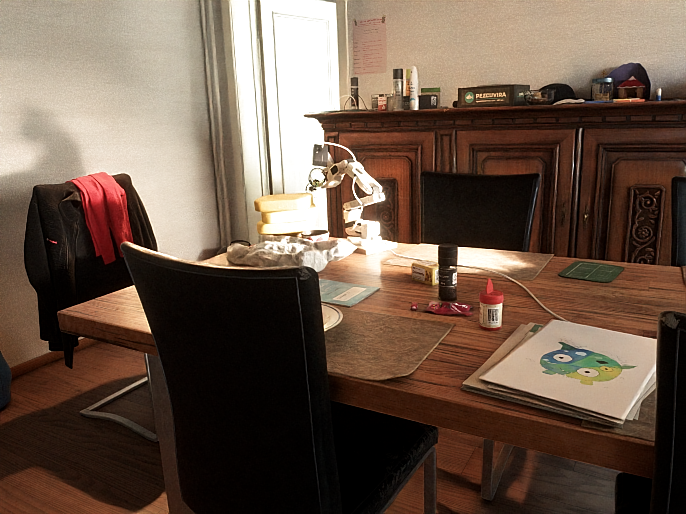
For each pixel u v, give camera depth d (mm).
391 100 2668
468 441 2044
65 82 2806
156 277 959
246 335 891
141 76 3216
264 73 3777
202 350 967
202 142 3700
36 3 2635
